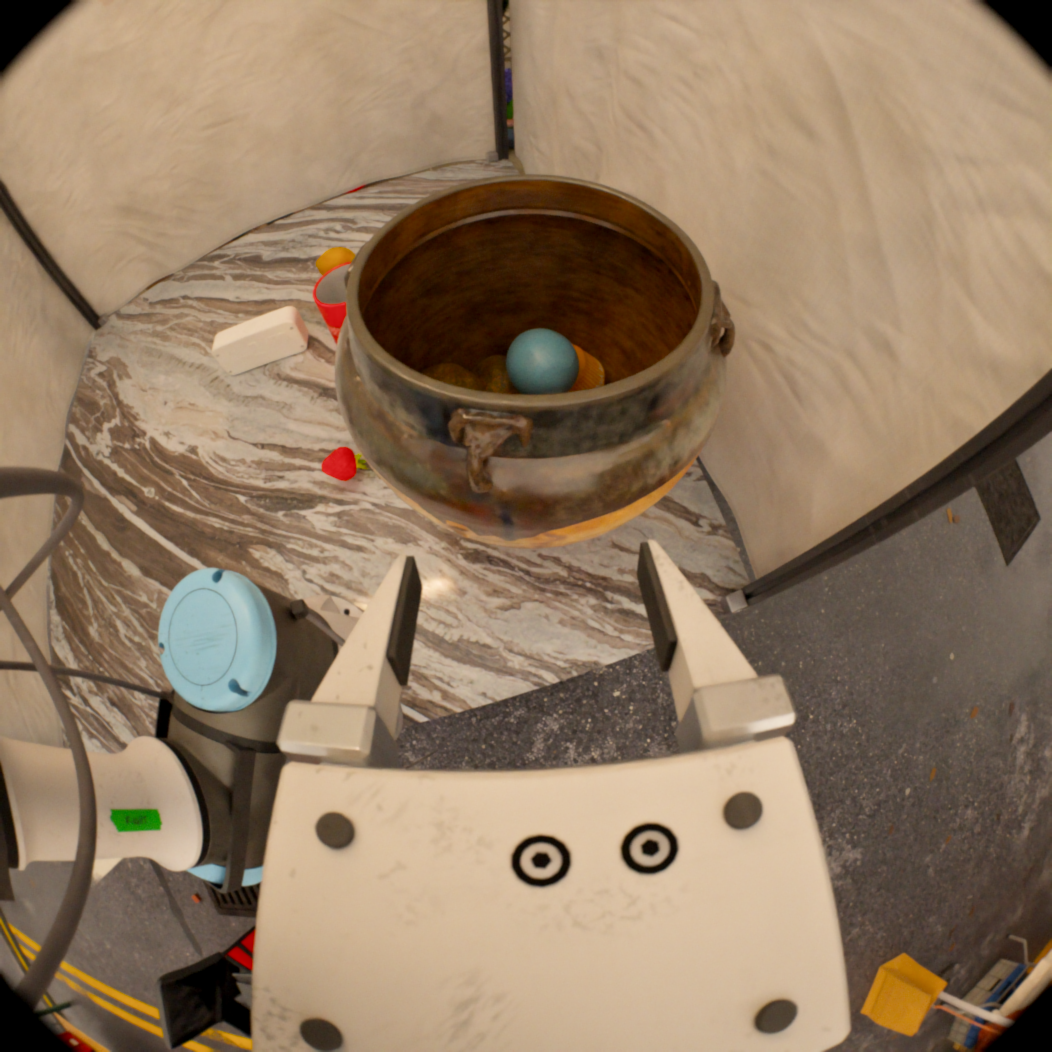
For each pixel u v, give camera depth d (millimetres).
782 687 79
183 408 533
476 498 245
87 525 477
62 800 103
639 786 62
